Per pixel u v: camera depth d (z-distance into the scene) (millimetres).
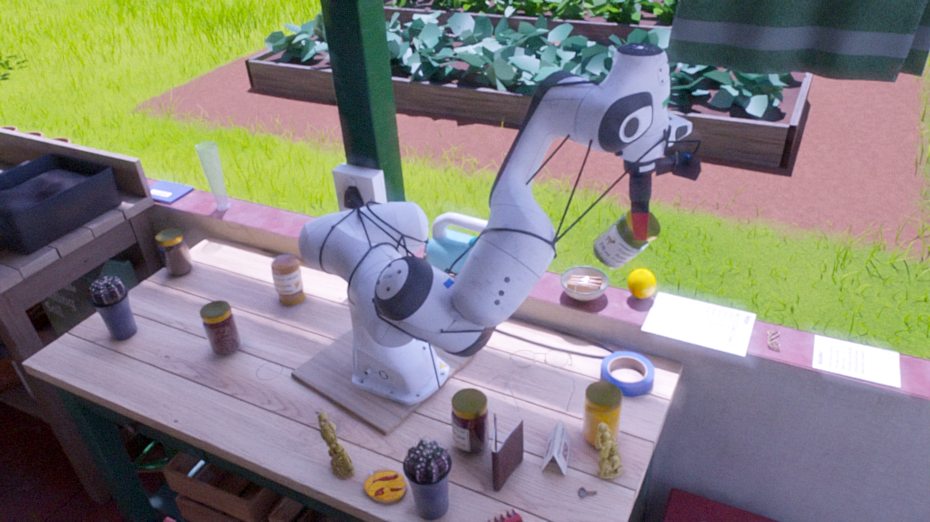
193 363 1610
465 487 1278
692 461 1661
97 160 2127
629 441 1341
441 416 1424
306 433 1409
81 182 1944
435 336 1073
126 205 2072
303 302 1782
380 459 1341
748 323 1500
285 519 1742
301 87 5357
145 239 2172
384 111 1614
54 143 2190
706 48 1191
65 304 2225
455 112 4813
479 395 1302
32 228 1852
